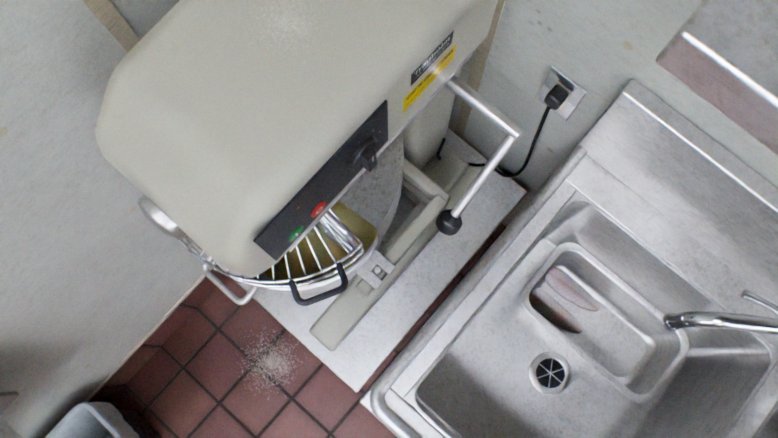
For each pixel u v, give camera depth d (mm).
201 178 618
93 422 1621
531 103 1098
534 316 1167
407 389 949
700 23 295
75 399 1580
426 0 637
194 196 631
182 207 646
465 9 673
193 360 1836
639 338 1254
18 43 693
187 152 616
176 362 1836
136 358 1736
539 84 1026
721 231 923
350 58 620
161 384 1819
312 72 618
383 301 1329
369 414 1800
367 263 1078
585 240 1162
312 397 1811
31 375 1285
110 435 1766
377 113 654
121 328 1511
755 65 290
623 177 1008
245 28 631
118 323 1475
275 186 604
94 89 851
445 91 984
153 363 1833
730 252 952
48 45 731
